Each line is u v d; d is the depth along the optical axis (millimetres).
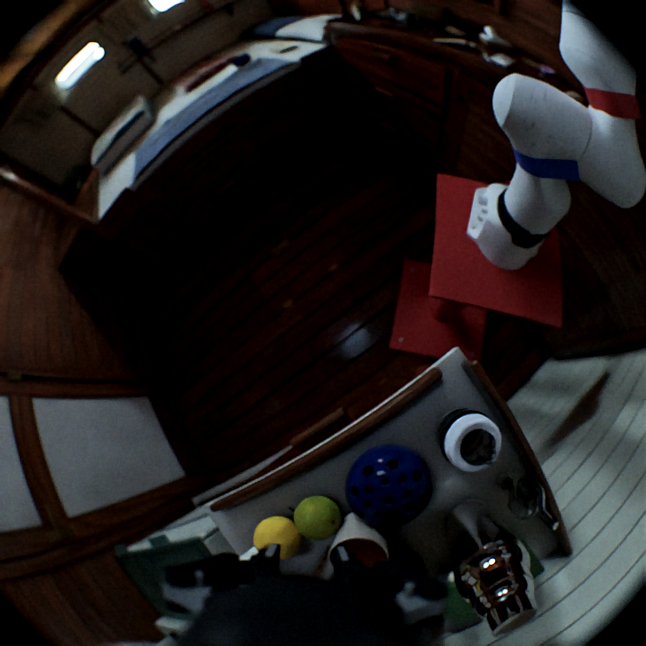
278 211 1477
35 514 327
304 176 1476
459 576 152
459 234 487
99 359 1117
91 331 1156
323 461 349
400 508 246
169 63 1042
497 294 448
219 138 1001
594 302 484
